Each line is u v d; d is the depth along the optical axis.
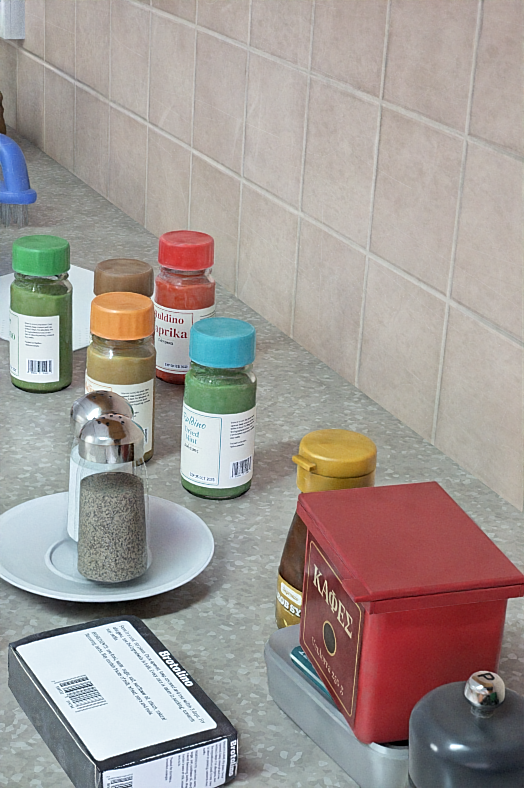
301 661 0.674
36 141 1.688
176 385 1.042
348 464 0.691
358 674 0.604
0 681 0.690
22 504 0.823
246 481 0.879
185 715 0.627
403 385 0.997
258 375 1.068
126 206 1.444
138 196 1.411
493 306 0.888
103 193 1.501
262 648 0.729
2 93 1.791
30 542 0.797
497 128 0.862
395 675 0.600
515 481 0.889
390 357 1.008
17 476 0.893
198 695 0.641
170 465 0.919
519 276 0.860
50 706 0.632
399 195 0.972
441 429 0.959
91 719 0.620
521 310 0.862
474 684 0.505
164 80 1.317
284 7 1.089
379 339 1.019
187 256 1.005
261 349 1.118
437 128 0.921
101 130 1.484
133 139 1.405
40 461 0.914
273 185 1.142
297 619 0.723
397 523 0.634
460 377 0.931
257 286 1.190
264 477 0.910
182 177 1.306
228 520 0.854
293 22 1.079
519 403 0.875
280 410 1.010
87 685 0.643
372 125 0.993
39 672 0.651
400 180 0.969
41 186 1.525
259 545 0.828
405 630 0.593
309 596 0.658
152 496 0.841
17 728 0.657
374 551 0.609
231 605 0.766
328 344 1.090
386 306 1.005
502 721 0.508
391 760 0.607
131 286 0.938
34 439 0.944
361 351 1.045
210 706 0.634
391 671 0.599
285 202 1.126
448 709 0.513
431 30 0.914
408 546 0.615
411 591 0.583
